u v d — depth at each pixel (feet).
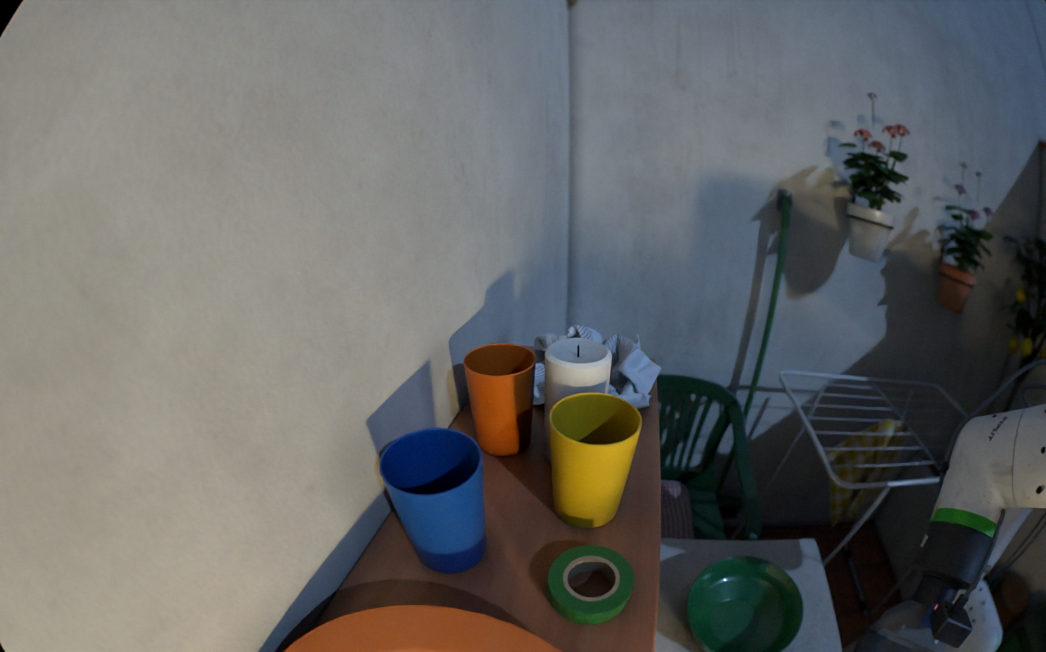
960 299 2.320
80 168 0.179
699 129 3.123
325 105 0.612
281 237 0.591
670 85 3.005
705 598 1.888
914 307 3.047
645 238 3.717
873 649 0.581
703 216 3.473
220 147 0.407
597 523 0.985
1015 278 2.159
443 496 0.706
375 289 0.919
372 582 0.794
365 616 0.604
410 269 1.074
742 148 3.079
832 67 2.363
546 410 1.186
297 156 0.582
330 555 0.754
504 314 2.015
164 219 0.342
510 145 1.792
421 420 1.224
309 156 0.613
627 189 3.560
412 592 0.784
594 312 4.172
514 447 1.272
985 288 2.490
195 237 0.405
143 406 0.332
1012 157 1.556
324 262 0.721
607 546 0.933
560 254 3.485
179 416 0.398
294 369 0.665
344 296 0.802
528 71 1.908
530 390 1.223
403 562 0.867
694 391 3.938
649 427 1.419
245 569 0.491
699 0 2.492
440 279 1.269
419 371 1.190
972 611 0.686
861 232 2.605
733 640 1.595
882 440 2.507
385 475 0.785
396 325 1.035
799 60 2.469
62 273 0.187
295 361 0.666
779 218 3.251
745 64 2.687
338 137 0.679
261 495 0.565
